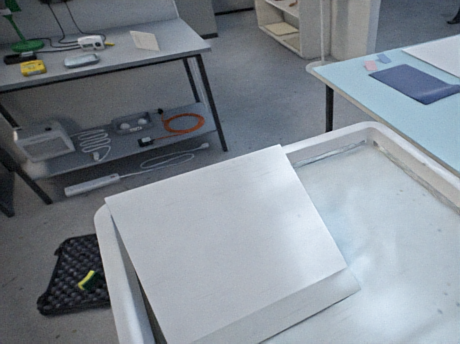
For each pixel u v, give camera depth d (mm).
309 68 3624
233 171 994
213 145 2646
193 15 3997
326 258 977
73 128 2499
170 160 2509
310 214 1009
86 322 1620
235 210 958
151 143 2302
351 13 3301
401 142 1331
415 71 1775
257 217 967
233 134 2756
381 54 1885
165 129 2448
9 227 2039
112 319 1631
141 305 876
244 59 3819
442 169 1214
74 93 2353
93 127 2564
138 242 870
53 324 1612
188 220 918
